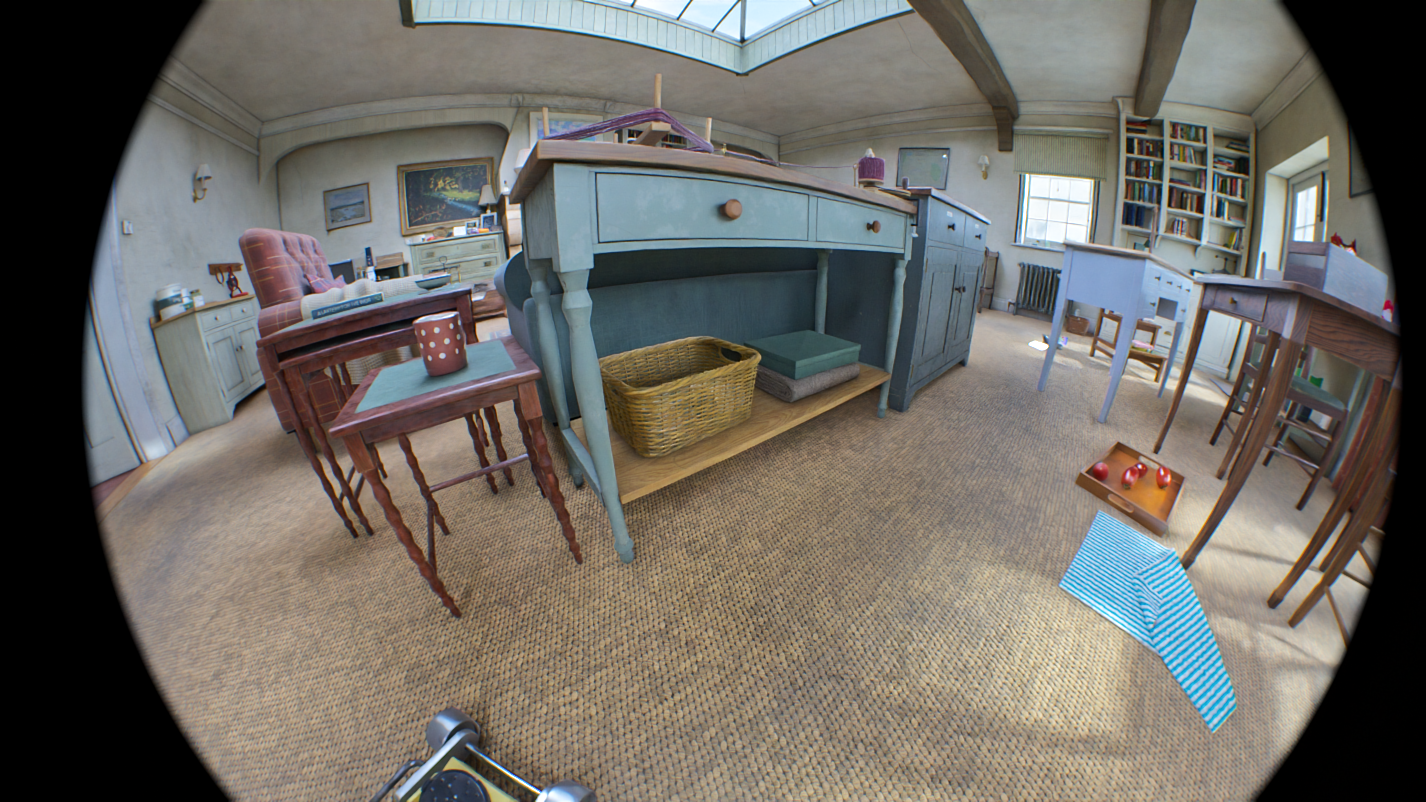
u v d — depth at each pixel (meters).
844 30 2.233
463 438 1.105
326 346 0.492
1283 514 0.388
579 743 0.338
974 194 3.775
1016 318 3.510
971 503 0.821
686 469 0.702
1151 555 0.514
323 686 0.256
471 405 0.455
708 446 0.782
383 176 2.746
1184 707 0.198
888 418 1.288
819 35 2.413
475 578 0.584
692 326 1.182
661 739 0.362
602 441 0.563
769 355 1.040
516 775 0.252
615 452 0.751
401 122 2.388
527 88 2.979
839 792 0.287
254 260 0.561
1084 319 3.018
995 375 1.724
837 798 0.280
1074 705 0.307
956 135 3.665
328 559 0.502
